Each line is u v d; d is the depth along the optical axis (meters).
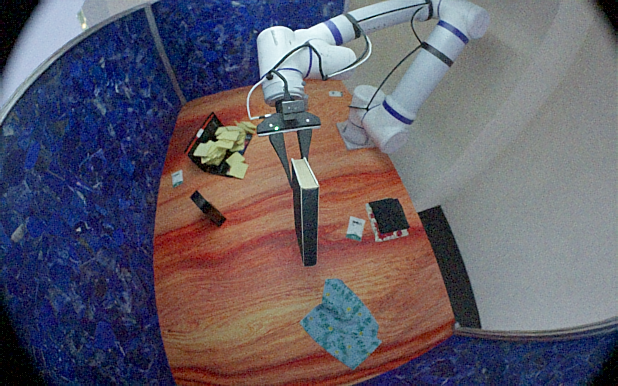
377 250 0.760
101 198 0.397
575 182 0.429
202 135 0.851
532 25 0.206
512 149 0.928
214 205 0.811
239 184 0.872
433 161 1.139
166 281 0.614
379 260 0.740
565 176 0.507
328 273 0.707
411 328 0.596
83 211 0.298
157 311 0.537
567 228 0.495
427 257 0.749
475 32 0.337
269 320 0.601
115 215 0.464
